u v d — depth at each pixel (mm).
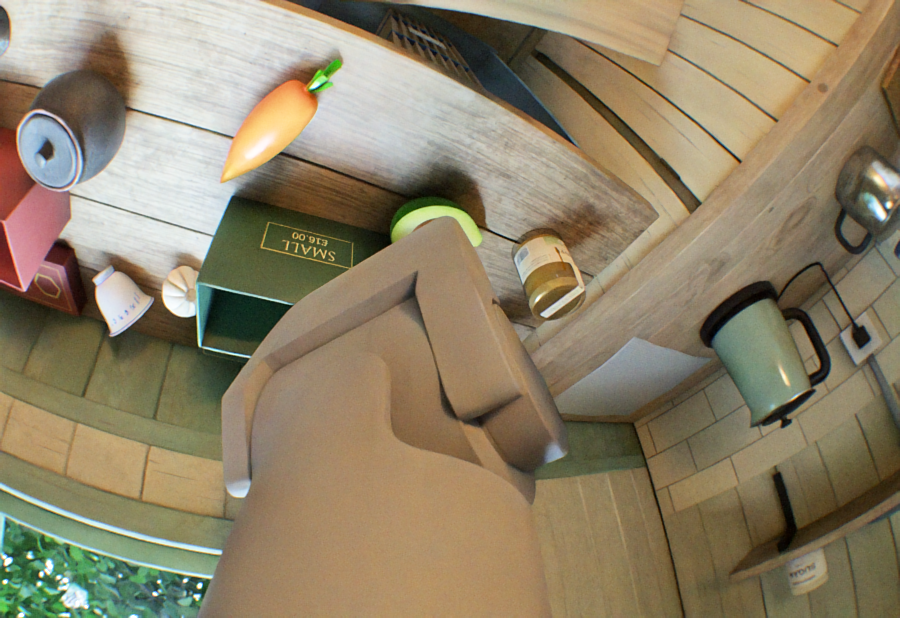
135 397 422
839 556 334
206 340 332
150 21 193
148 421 410
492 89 866
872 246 458
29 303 374
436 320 80
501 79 838
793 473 534
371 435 62
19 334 341
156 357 476
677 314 546
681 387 834
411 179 353
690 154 453
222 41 225
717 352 566
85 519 271
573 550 625
